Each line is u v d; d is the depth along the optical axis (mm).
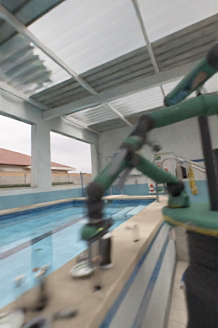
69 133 4883
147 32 2230
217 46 608
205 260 701
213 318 588
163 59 2811
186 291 715
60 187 4282
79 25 2091
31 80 2995
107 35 2228
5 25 1973
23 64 2602
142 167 809
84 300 511
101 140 6308
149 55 2652
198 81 719
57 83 3153
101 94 3319
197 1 1898
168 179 841
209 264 677
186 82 760
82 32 2152
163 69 3021
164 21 2140
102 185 569
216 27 2256
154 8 1932
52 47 2338
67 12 1890
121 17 2034
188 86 768
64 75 2942
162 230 1610
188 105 585
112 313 581
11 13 1869
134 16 2005
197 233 738
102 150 6250
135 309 780
